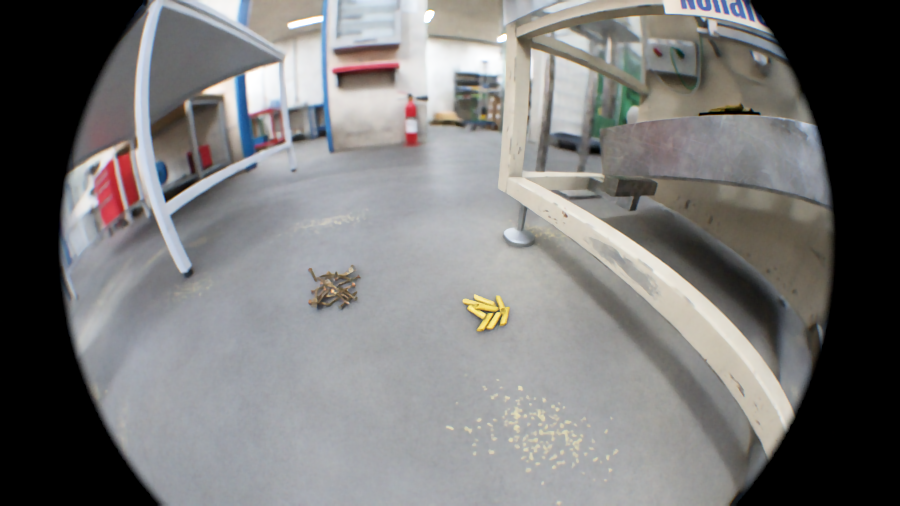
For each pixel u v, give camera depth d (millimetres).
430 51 5498
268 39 3048
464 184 957
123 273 307
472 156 1557
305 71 4095
